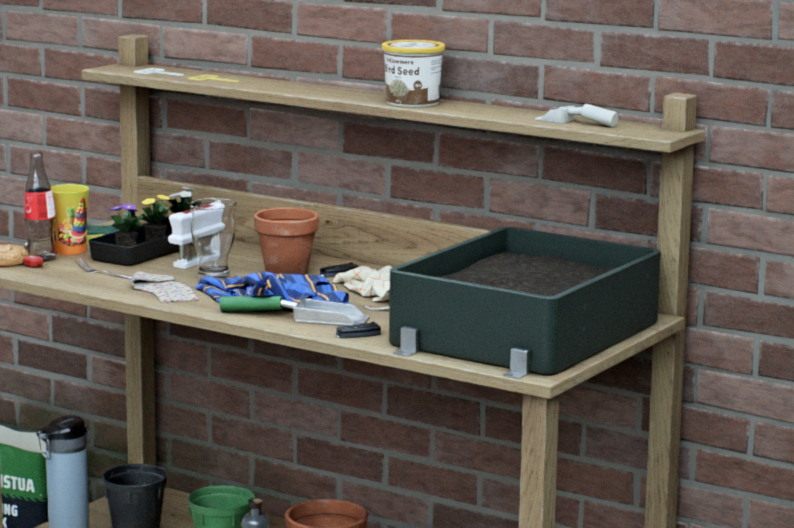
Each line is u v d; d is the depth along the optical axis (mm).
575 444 3842
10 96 4459
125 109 4198
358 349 3371
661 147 3435
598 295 3322
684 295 3611
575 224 3745
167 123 4232
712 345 3638
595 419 3806
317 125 4020
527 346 3236
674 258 3571
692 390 3681
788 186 3496
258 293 3564
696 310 3643
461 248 3538
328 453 4173
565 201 3745
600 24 3635
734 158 3541
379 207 3977
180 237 3853
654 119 3613
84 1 4287
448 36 3812
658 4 3565
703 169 3578
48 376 4575
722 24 3503
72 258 3941
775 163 3501
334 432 4154
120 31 4249
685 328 3662
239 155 4144
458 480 4009
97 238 3946
